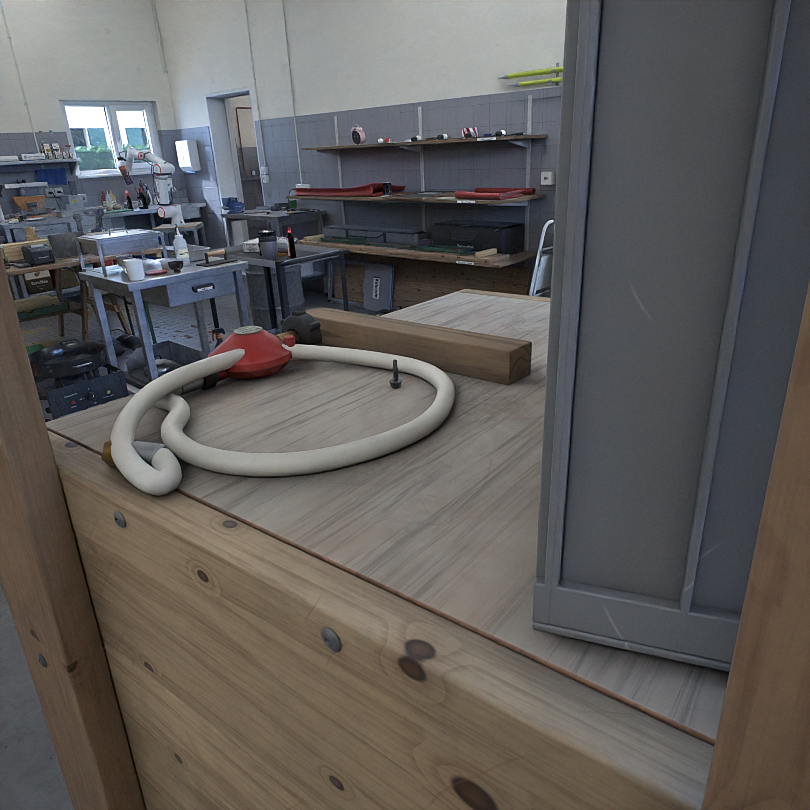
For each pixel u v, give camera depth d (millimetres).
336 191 5294
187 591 338
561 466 209
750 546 202
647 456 203
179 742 417
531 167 4522
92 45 6727
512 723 213
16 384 368
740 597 209
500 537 310
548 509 220
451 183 5048
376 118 5373
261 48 6104
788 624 119
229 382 547
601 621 224
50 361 3153
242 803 383
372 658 252
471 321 729
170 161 7627
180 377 486
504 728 216
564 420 203
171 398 474
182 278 3249
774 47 151
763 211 168
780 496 112
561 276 191
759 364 182
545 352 603
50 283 6405
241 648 320
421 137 5095
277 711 317
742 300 178
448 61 4726
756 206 164
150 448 382
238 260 3558
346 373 561
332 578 283
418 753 253
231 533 321
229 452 378
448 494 351
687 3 158
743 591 208
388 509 338
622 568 220
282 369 578
